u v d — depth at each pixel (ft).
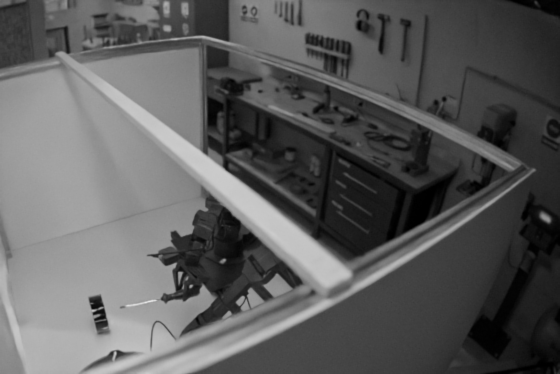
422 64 8.344
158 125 2.343
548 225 5.441
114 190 6.498
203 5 14.202
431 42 7.858
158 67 5.834
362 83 10.268
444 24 7.316
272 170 13.168
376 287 1.302
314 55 11.451
